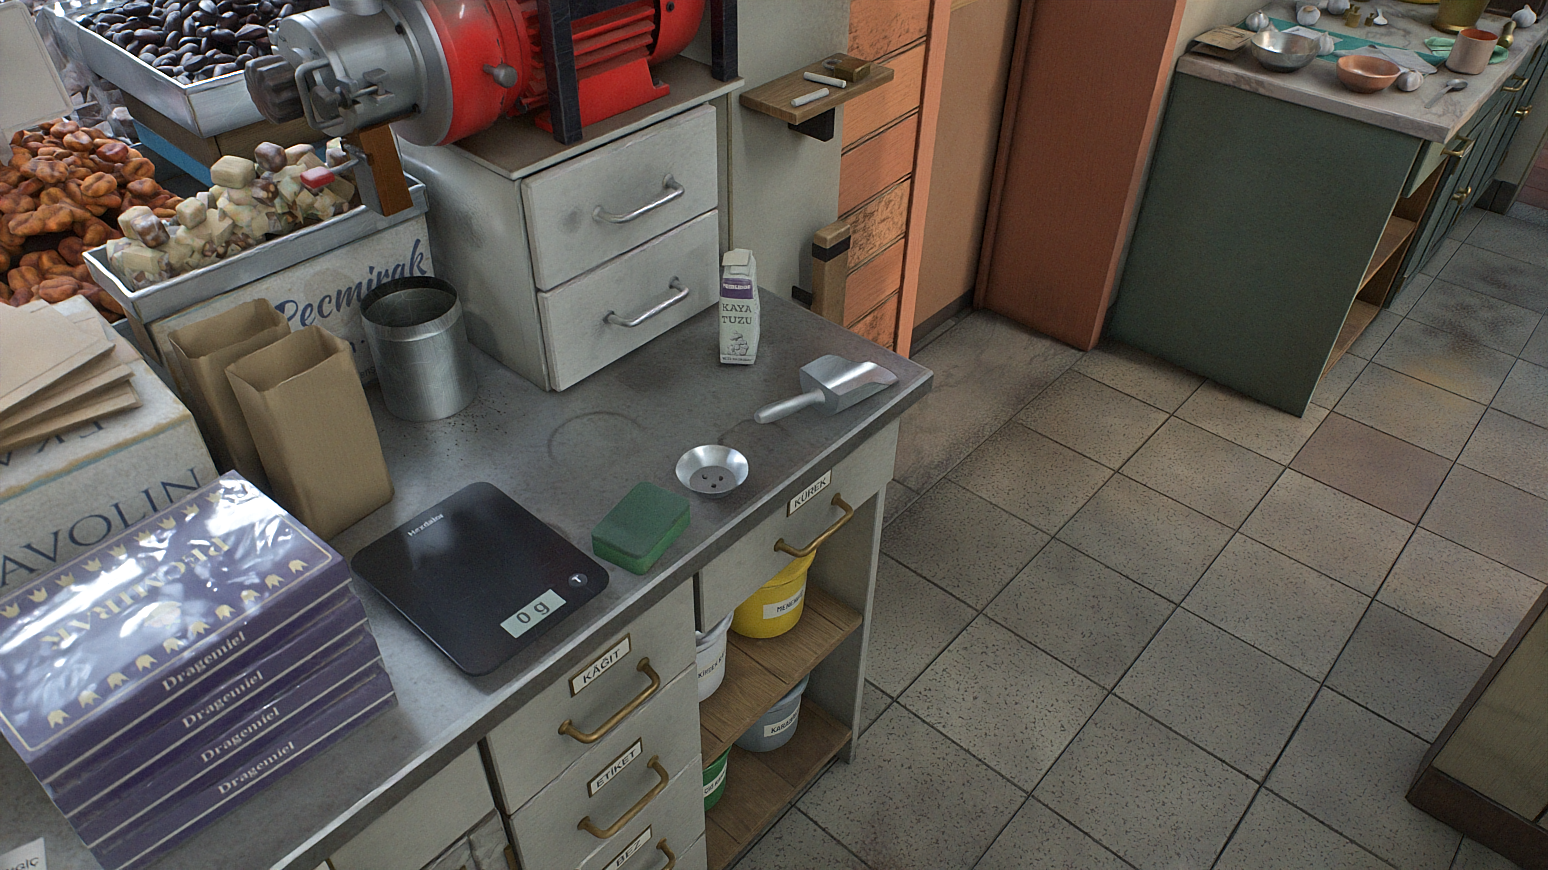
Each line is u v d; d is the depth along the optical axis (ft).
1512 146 11.350
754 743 5.869
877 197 7.026
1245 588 7.399
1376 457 8.502
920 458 8.440
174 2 4.879
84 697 2.379
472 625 3.228
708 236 4.462
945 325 9.923
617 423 4.082
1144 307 9.386
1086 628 7.107
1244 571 7.525
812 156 5.123
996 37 8.306
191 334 3.428
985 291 10.041
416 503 3.727
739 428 4.066
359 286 3.999
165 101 4.520
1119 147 8.427
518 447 3.966
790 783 5.780
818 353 4.455
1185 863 5.828
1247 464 8.420
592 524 3.654
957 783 6.196
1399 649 6.993
